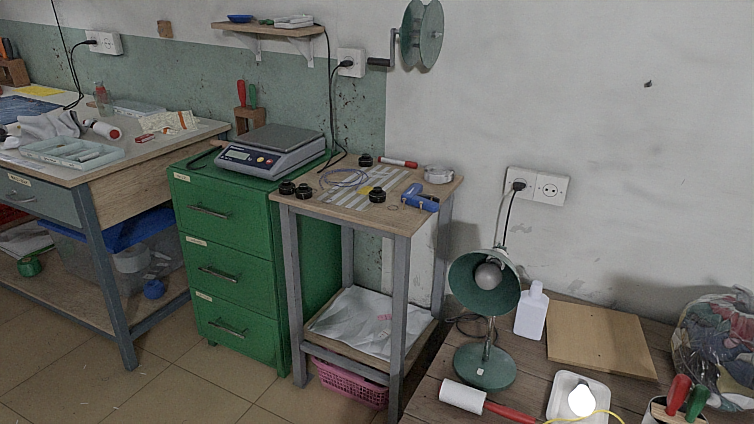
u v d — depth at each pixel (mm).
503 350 1285
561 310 1444
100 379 1780
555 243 1503
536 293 1297
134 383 1764
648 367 1246
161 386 1752
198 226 1621
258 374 1806
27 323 2049
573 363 1260
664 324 1417
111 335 1773
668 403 962
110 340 1961
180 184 1576
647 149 1277
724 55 1126
